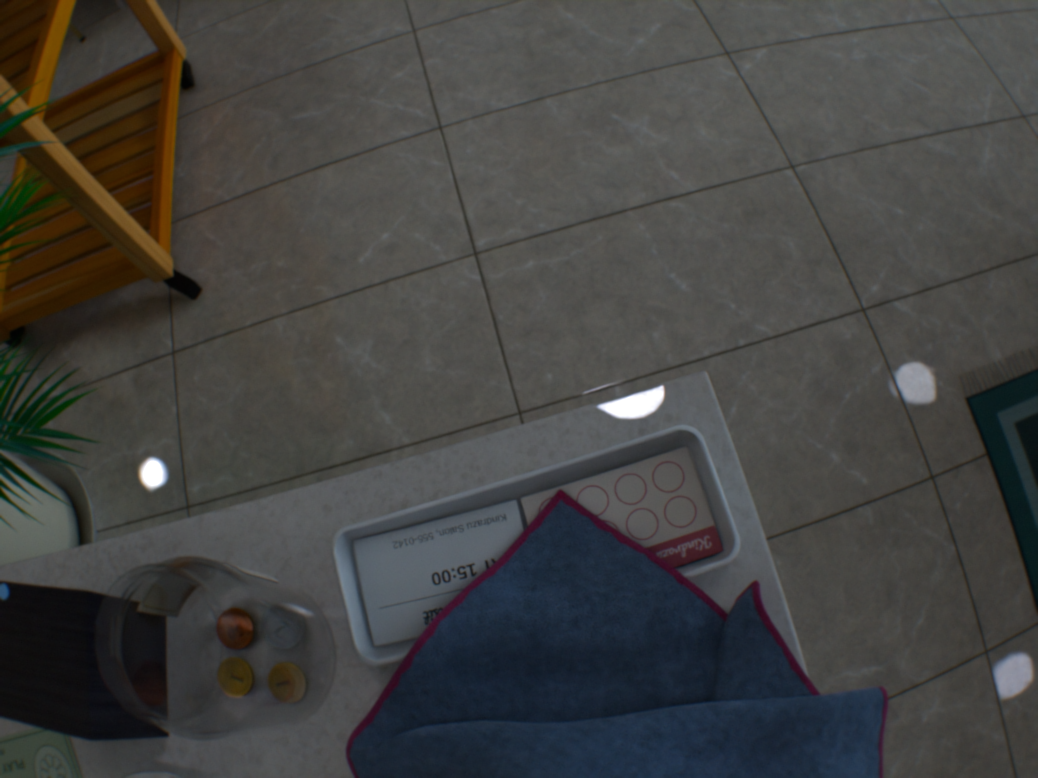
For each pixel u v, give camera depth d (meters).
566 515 0.384
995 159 1.270
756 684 0.341
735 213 1.298
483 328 1.284
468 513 0.393
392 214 1.393
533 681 0.362
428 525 0.394
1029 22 1.389
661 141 1.372
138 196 1.394
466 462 0.411
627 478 0.388
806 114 1.356
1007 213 1.226
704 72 1.420
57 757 0.374
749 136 1.352
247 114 1.550
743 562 0.372
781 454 1.140
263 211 1.442
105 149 1.598
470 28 1.545
